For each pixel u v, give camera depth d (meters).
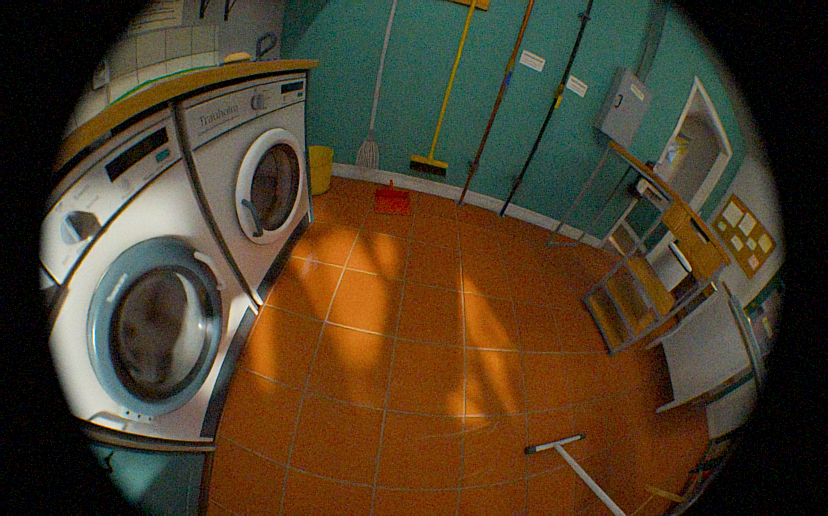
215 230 0.484
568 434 0.646
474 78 1.023
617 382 0.843
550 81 0.916
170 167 0.243
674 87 0.462
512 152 1.364
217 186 0.423
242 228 0.569
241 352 0.662
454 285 1.127
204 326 0.431
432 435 0.633
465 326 0.976
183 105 0.208
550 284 1.292
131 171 0.145
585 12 0.423
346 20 0.751
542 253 1.505
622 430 0.621
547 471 0.529
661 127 0.780
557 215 1.688
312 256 1.064
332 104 1.211
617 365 0.928
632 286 1.117
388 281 1.062
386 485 0.478
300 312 0.853
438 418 0.682
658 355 1.019
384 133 1.375
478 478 0.523
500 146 1.348
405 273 1.118
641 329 0.837
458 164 1.503
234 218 0.537
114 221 0.132
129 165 0.135
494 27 0.733
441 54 0.929
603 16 0.395
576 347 0.988
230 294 0.573
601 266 1.640
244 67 0.296
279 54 0.870
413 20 0.763
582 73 0.793
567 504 0.389
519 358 0.904
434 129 1.325
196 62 0.363
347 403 0.662
